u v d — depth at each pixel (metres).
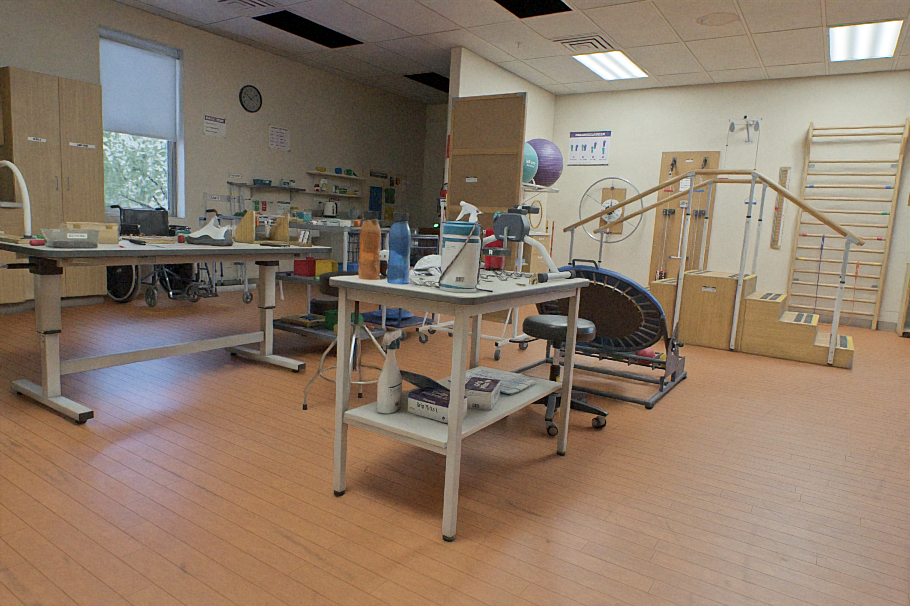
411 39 6.254
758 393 3.580
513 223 2.262
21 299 4.699
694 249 7.620
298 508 1.871
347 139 8.338
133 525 1.714
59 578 1.452
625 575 1.605
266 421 2.631
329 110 7.984
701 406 3.241
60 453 2.172
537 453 2.438
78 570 1.488
